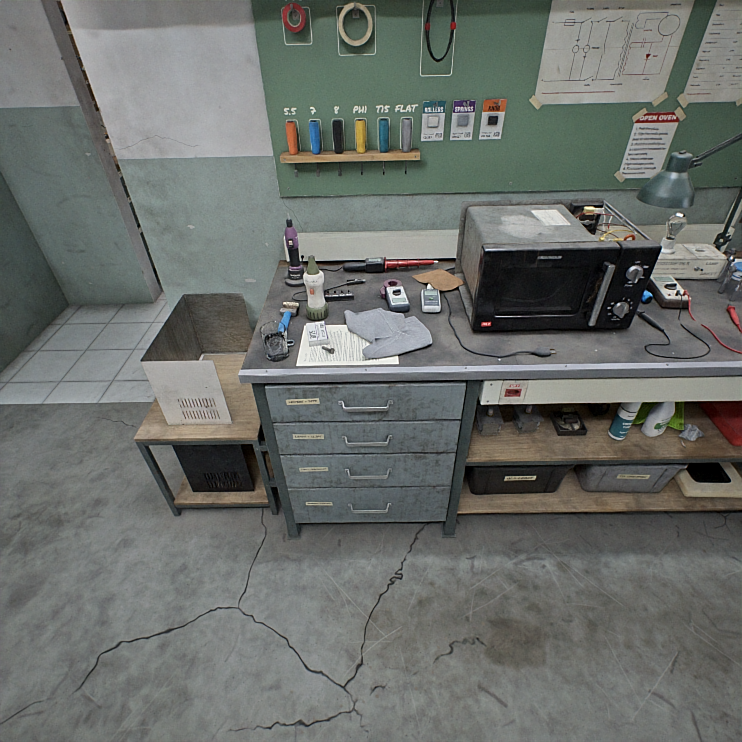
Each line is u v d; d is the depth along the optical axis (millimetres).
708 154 1338
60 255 3142
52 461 2208
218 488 1911
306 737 1351
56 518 1957
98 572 1764
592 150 1575
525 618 1598
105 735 1365
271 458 1543
